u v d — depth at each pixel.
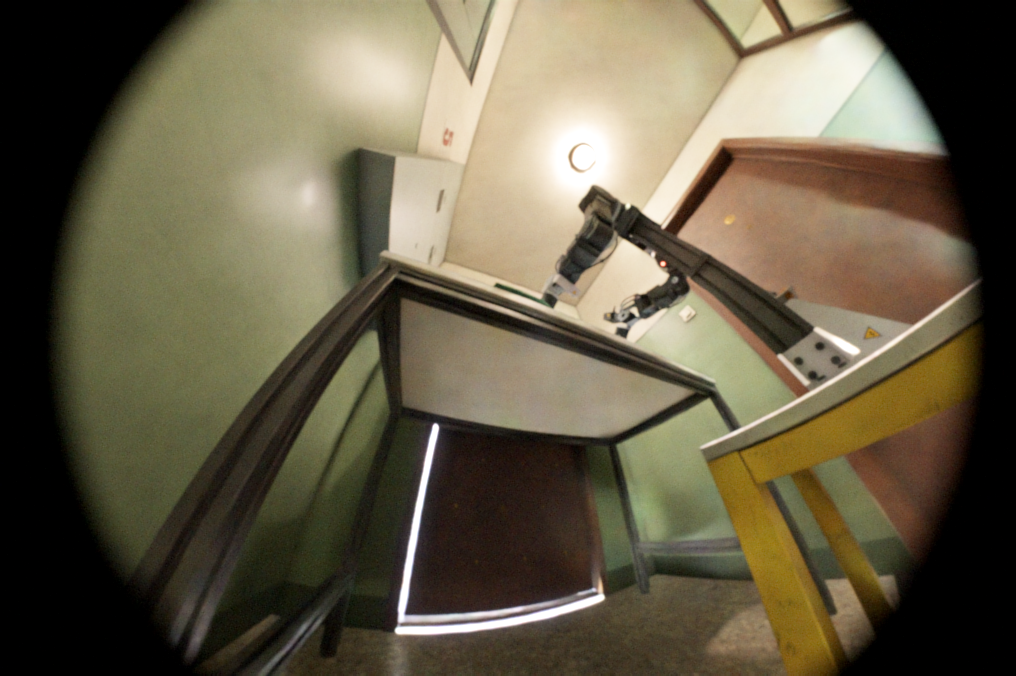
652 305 0.608
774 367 0.578
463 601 0.485
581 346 0.451
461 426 0.805
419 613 0.416
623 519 0.876
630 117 1.105
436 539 0.609
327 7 0.119
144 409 0.096
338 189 0.363
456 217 1.710
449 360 0.536
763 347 0.635
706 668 0.162
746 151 0.763
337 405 0.638
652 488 0.941
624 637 0.324
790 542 0.075
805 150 0.465
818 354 0.141
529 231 1.821
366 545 0.486
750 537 0.093
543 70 0.931
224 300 0.192
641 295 0.656
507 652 0.311
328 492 0.541
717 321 0.875
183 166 0.091
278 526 0.327
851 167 0.338
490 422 0.849
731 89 0.768
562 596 0.577
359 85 0.261
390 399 0.629
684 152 1.193
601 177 1.453
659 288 0.582
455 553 0.597
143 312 0.092
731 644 0.191
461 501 0.746
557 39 0.787
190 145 0.088
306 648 0.191
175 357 0.132
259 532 0.264
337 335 0.200
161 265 0.102
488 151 1.332
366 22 0.182
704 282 0.318
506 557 0.642
